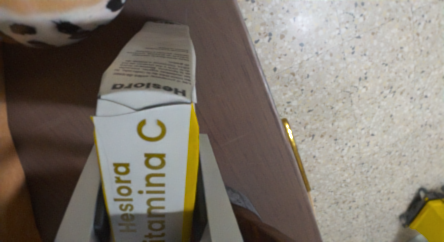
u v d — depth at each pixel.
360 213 1.801
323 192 1.583
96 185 0.063
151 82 0.051
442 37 1.148
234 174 0.199
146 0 0.127
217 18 0.137
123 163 0.054
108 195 0.058
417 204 1.820
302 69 1.115
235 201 0.185
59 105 0.147
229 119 0.172
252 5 0.942
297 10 0.978
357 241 2.028
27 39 0.083
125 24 0.131
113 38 0.133
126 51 0.069
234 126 0.176
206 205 0.066
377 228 1.983
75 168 0.171
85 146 0.164
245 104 0.168
